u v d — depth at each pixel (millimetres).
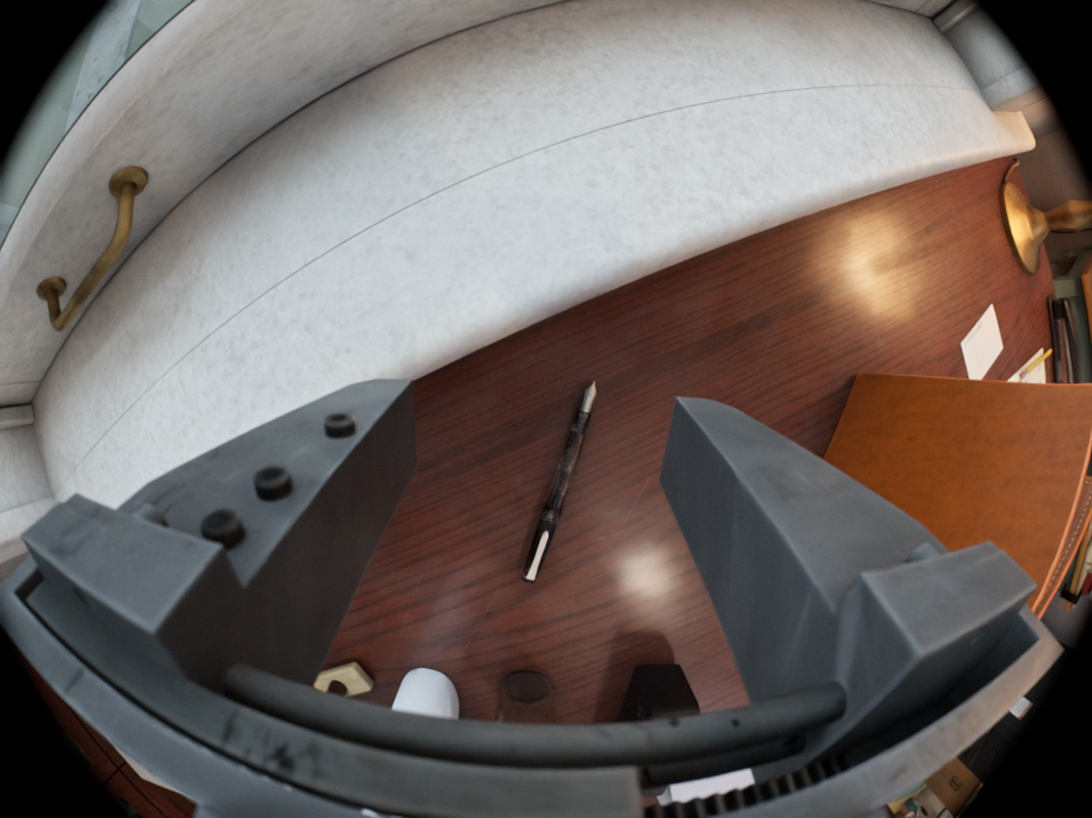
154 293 142
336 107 138
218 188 139
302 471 57
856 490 61
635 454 281
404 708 242
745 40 136
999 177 260
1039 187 502
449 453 279
